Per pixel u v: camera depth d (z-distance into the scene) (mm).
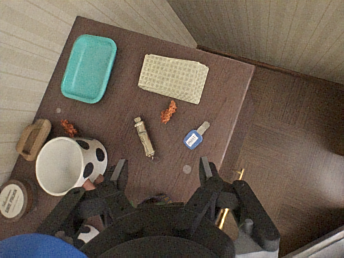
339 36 643
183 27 1014
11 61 415
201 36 1077
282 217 1054
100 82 456
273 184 1085
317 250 884
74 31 498
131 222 126
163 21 846
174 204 156
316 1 530
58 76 488
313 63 911
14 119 453
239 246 131
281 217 1055
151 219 140
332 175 1033
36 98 481
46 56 473
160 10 805
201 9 789
